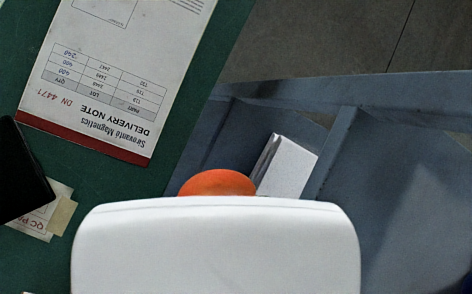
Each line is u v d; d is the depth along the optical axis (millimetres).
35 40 310
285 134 698
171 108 363
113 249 65
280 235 67
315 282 66
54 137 330
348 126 298
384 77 275
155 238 66
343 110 314
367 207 317
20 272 337
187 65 360
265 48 1179
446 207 356
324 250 67
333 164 297
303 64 1233
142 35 340
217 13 362
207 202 75
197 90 369
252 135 676
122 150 352
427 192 341
